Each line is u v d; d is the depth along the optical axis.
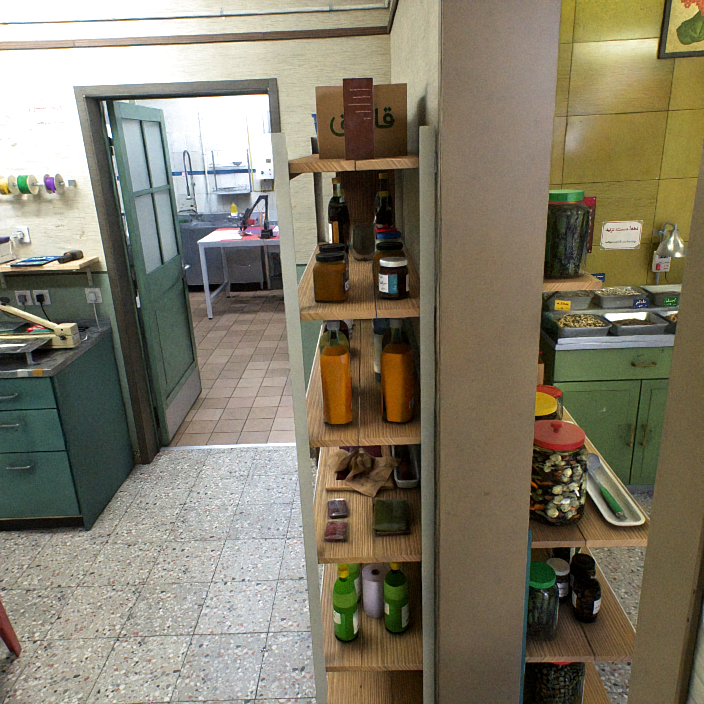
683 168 3.135
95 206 3.221
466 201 1.172
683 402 0.287
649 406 2.994
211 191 8.251
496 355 1.275
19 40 2.973
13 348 2.888
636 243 3.261
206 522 3.126
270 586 2.655
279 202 1.265
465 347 1.269
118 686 2.203
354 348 2.084
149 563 2.839
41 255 3.316
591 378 2.951
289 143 3.111
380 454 2.025
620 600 2.498
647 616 0.335
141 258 3.572
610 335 2.974
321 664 1.671
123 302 3.413
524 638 1.622
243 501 3.296
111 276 3.344
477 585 1.468
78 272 3.345
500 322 1.251
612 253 3.280
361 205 2.316
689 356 0.280
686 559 0.290
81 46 2.967
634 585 2.576
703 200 0.264
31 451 2.936
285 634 2.393
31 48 2.974
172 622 2.481
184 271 4.433
